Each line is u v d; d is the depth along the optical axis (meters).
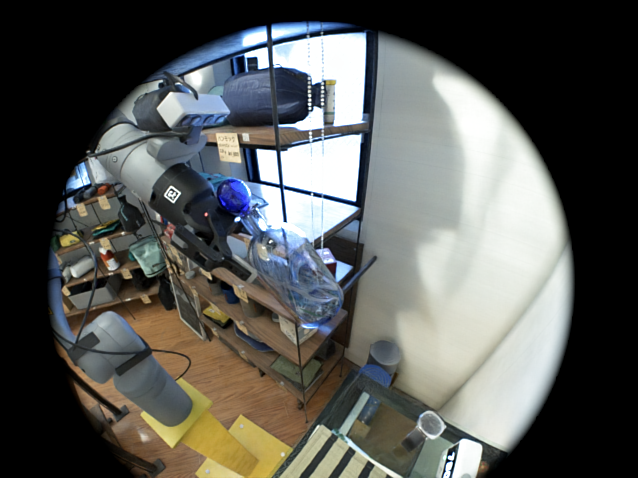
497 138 0.465
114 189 1.214
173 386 0.473
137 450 1.057
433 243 0.718
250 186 0.905
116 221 1.505
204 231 0.273
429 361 1.005
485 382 0.700
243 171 1.203
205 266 0.259
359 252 0.906
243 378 1.419
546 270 0.537
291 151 1.020
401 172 0.661
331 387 1.364
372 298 1.017
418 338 0.974
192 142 0.243
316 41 0.677
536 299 0.579
